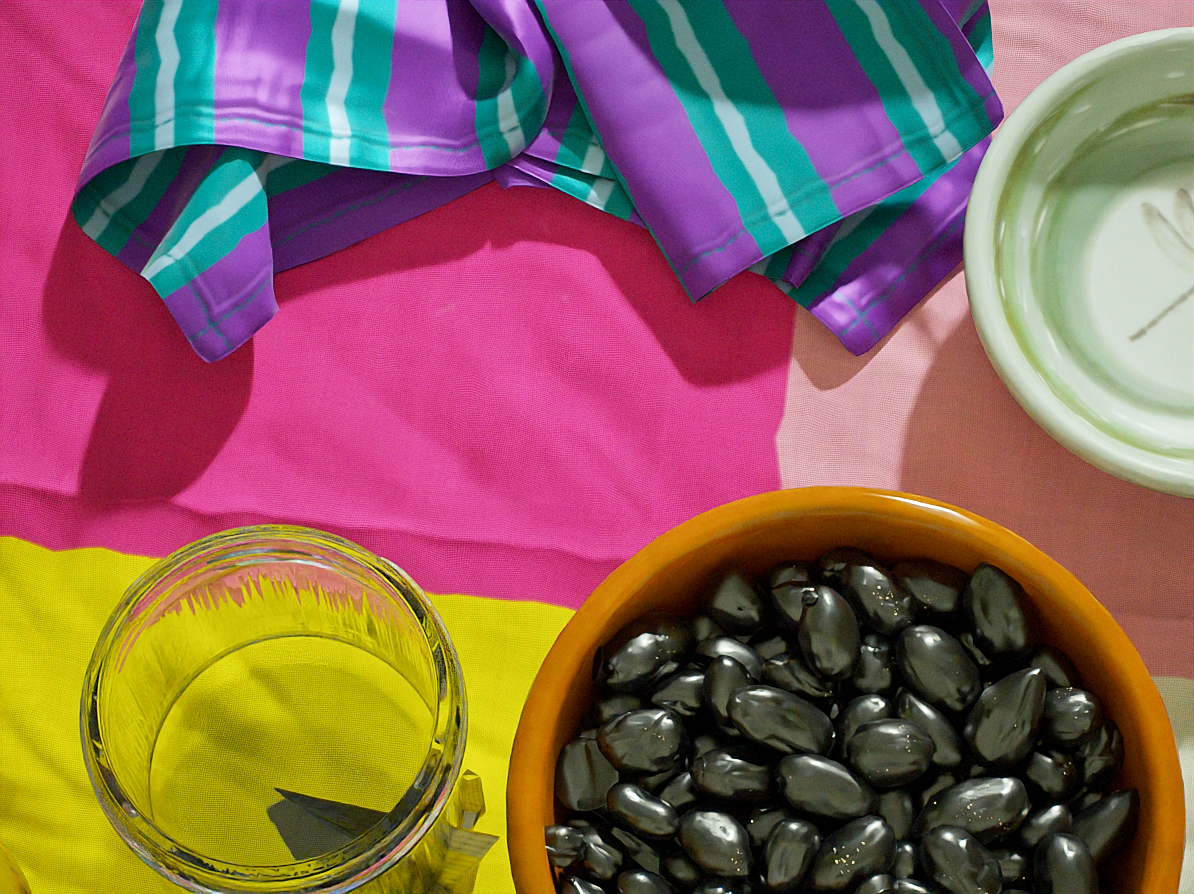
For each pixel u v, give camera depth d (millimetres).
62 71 715
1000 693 630
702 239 693
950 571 648
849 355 698
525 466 690
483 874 664
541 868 620
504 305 700
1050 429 669
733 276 702
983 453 692
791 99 699
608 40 704
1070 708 632
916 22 697
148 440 691
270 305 688
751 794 629
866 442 692
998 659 642
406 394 695
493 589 683
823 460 691
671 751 631
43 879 665
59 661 678
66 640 679
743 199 694
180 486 688
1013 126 687
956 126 694
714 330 699
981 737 631
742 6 706
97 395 694
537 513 687
